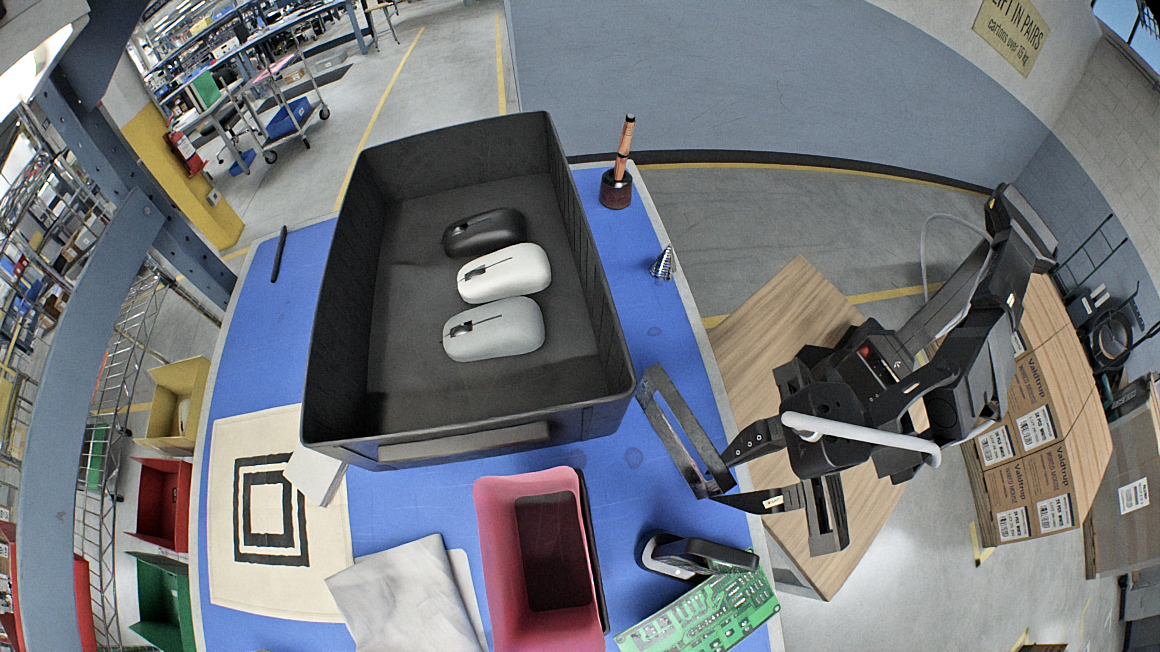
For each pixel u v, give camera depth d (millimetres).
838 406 162
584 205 530
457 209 521
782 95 1554
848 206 1837
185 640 320
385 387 391
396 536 324
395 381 394
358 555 312
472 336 385
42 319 1382
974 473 977
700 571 269
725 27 1229
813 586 400
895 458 167
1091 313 1042
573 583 299
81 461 894
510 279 418
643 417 380
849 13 1036
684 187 1867
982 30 744
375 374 399
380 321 433
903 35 1045
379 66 3195
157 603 428
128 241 245
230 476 344
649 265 473
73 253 1228
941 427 162
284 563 299
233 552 296
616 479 350
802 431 136
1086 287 1139
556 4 1125
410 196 535
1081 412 497
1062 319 723
